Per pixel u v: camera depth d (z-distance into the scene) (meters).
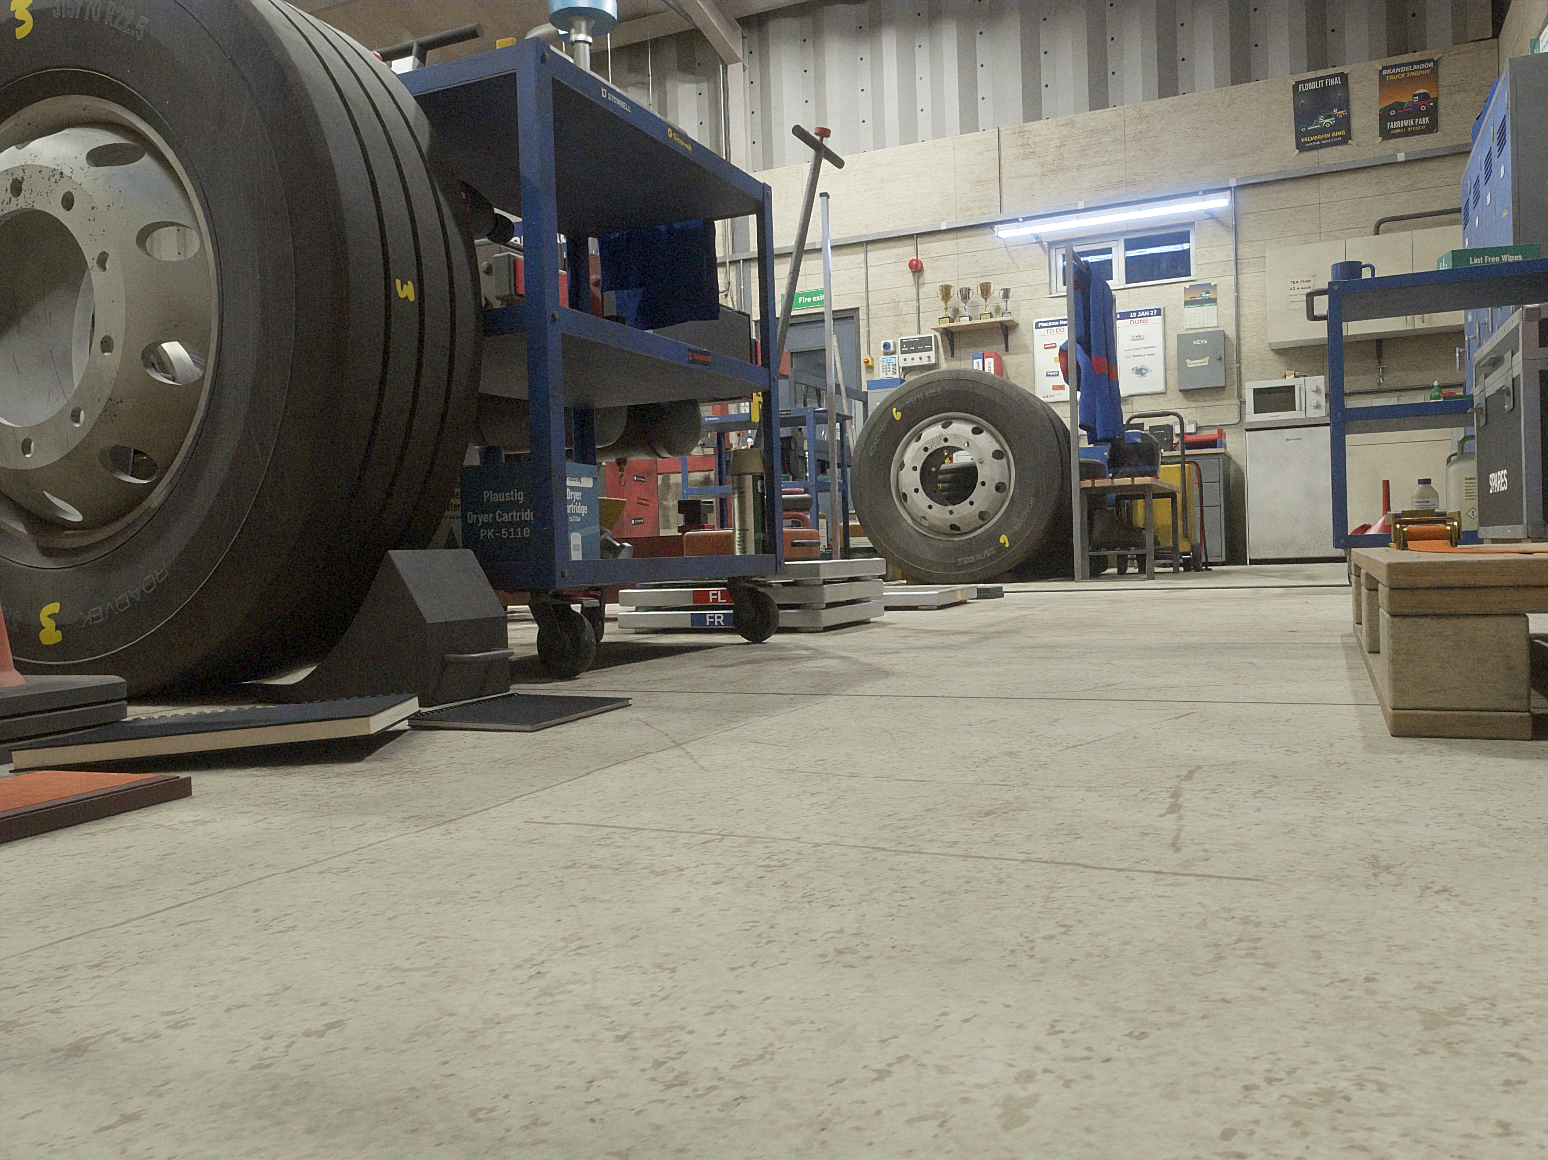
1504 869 0.590
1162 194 8.253
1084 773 0.874
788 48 9.503
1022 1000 0.441
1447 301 3.548
